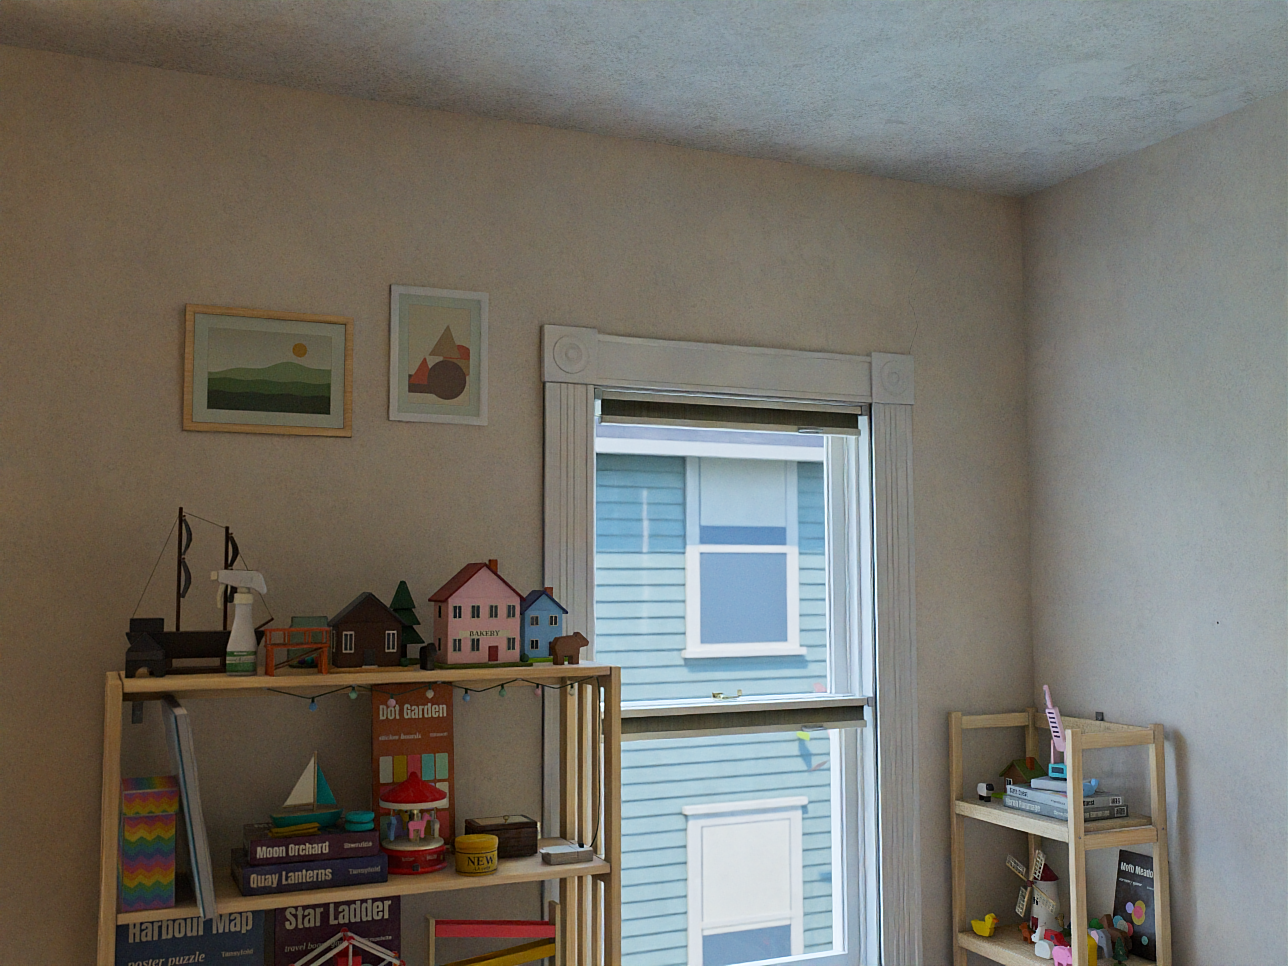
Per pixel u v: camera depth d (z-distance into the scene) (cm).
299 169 271.5
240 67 261.0
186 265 260.6
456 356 281.7
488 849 241.9
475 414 282.5
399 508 274.9
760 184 318.5
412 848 243.0
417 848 243.3
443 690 266.6
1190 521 295.2
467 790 276.5
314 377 268.5
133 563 252.3
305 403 267.4
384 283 277.3
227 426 260.0
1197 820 290.8
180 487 256.9
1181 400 298.7
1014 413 346.3
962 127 297.2
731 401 310.1
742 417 312.3
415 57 256.3
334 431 268.9
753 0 231.6
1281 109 275.8
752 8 234.9
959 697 331.8
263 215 267.7
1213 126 292.5
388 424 275.3
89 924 244.3
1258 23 242.0
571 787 275.7
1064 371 334.9
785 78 267.8
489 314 286.6
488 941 275.9
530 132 294.0
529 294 290.9
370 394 274.2
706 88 273.1
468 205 286.5
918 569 329.5
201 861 210.6
